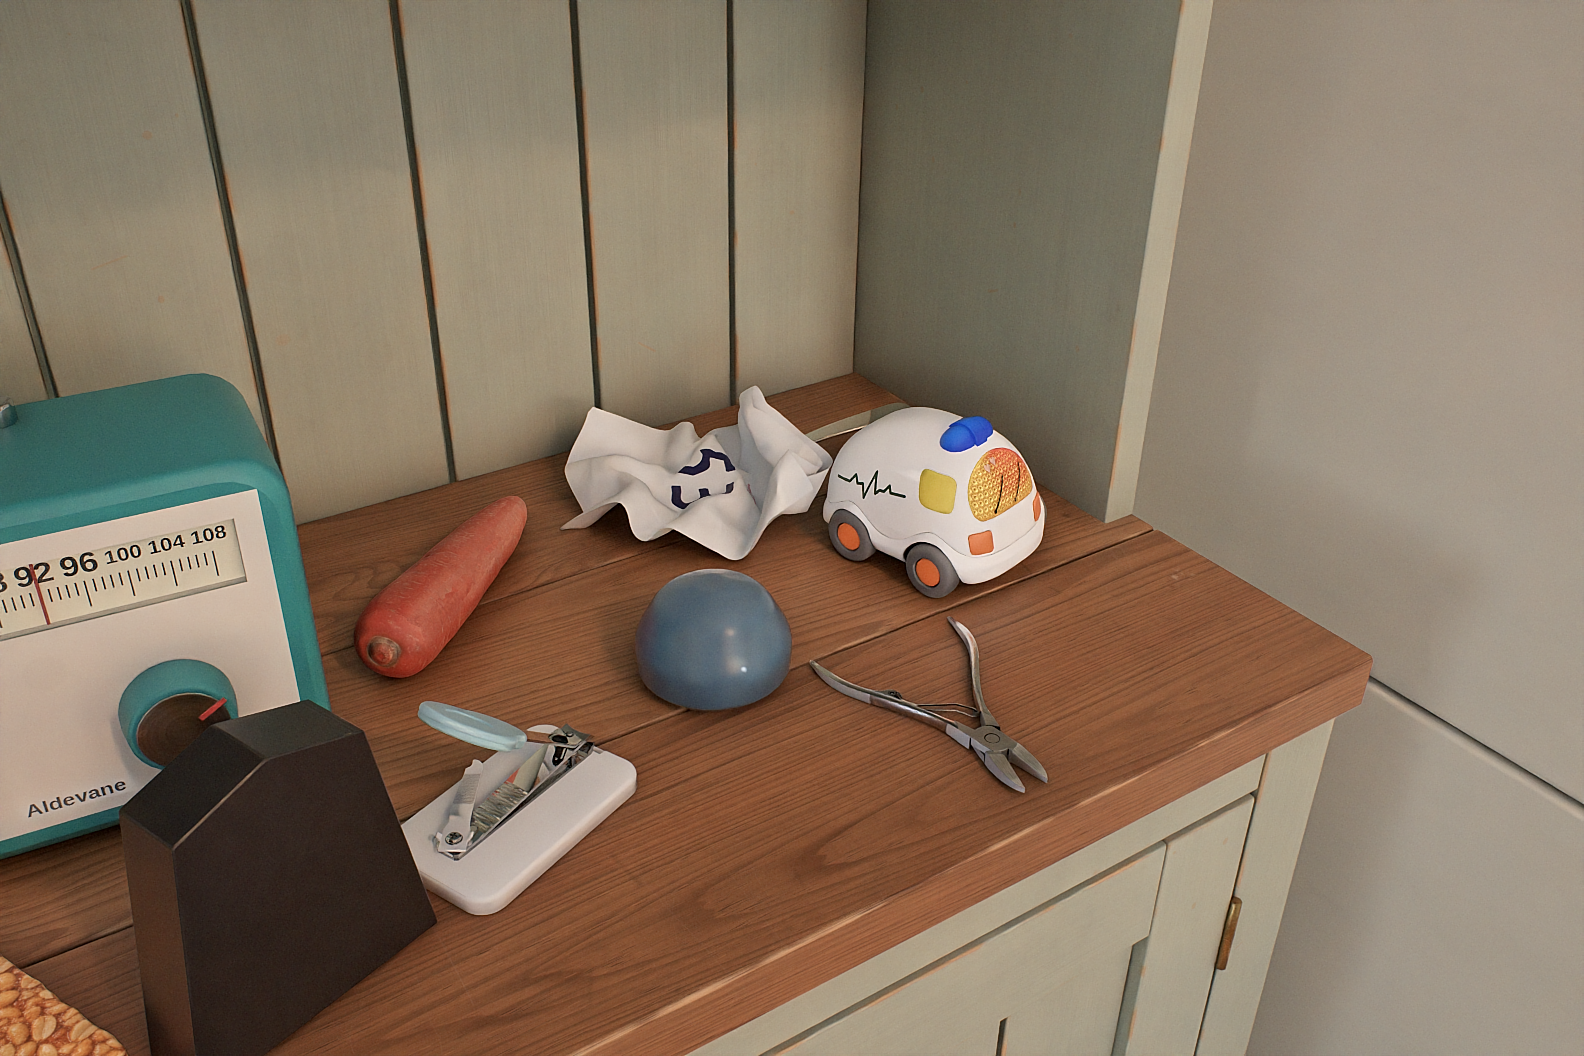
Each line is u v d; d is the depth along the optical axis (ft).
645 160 2.641
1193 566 2.488
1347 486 2.783
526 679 2.186
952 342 2.839
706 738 2.071
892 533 2.397
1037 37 2.412
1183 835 2.259
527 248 2.586
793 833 1.904
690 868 1.846
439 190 2.445
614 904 1.791
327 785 1.539
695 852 1.871
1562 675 2.509
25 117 2.052
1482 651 2.632
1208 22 2.189
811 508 2.643
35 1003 1.587
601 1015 1.643
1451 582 2.646
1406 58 2.433
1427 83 2.414
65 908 1.773
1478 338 2.465
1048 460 2.693
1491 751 2.695
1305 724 2.232
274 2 2.169
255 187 2.273
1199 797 2.235
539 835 1.848
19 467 1.695
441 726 1.714
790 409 2.996
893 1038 2.034
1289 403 2.845
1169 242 2.364
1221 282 2.904
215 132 2.208
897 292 2.947
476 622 2.315
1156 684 2.196
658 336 2.830
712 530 2.470
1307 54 2.591
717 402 2.987
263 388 2.437
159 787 1.461
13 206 2.093
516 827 1.858
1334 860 3.086
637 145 2.618
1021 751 2.018
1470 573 2.607
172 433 1.774
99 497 1.655
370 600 2.365
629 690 2.166
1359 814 2.990
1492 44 2.302
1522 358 2.408
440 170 2.431
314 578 2.420
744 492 2.561
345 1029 1.622
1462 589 2.631
